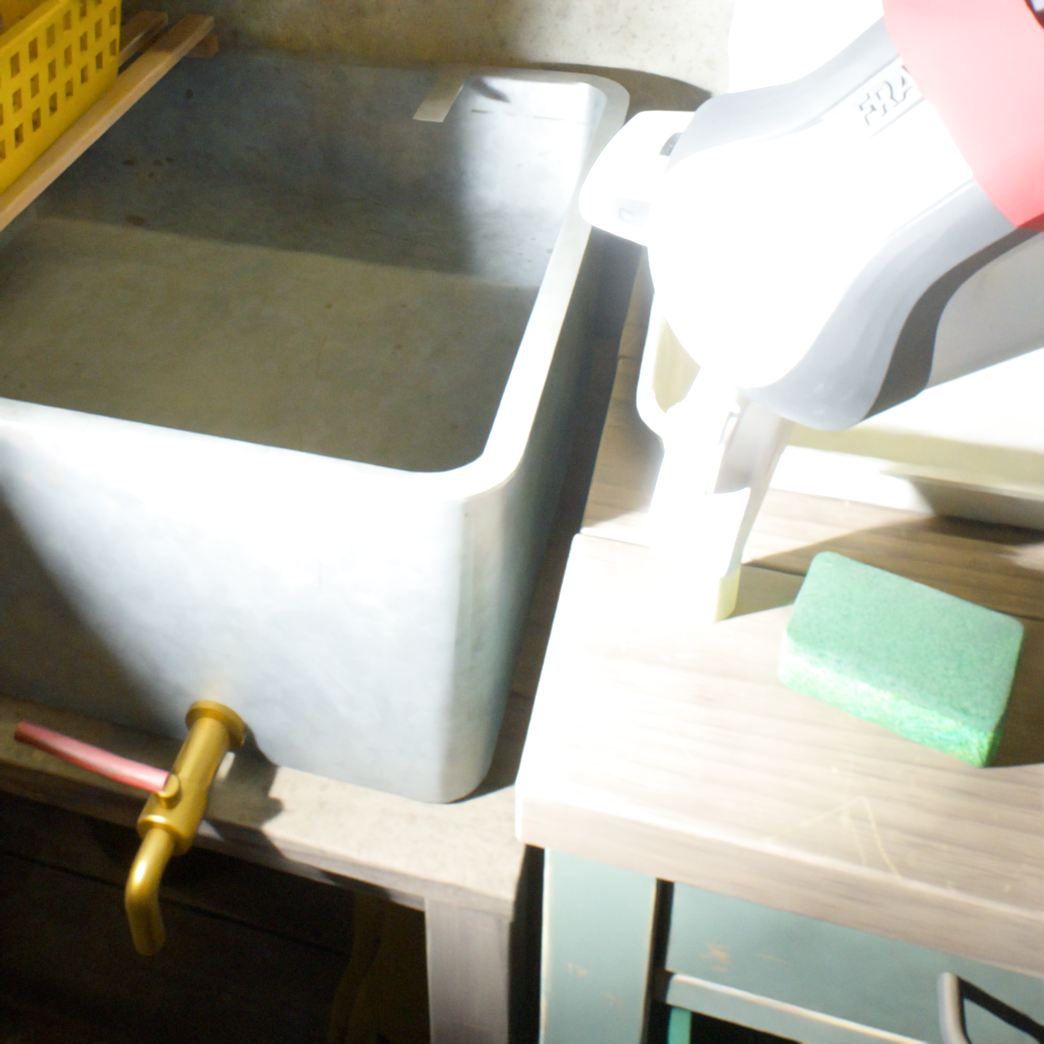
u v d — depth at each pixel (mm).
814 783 559
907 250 303
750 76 457
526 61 1121
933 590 609
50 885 1223
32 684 859
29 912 1201
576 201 888
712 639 629
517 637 855
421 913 1165
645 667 617
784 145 333
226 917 1191
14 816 1289
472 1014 835
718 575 503
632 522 701
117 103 1004
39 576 792
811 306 330
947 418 756
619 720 592
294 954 1155
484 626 716
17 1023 1248
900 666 572
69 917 1195
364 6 1145
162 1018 1113
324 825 786
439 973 824
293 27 1178
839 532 687
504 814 786
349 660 740
